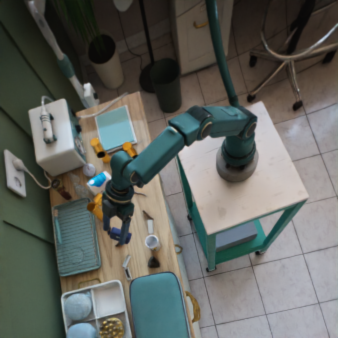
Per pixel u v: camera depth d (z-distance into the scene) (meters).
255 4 1.957
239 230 1.380
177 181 1.836
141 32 2.037
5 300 0.716
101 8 1.918
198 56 1.820
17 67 1.140
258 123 0.932
